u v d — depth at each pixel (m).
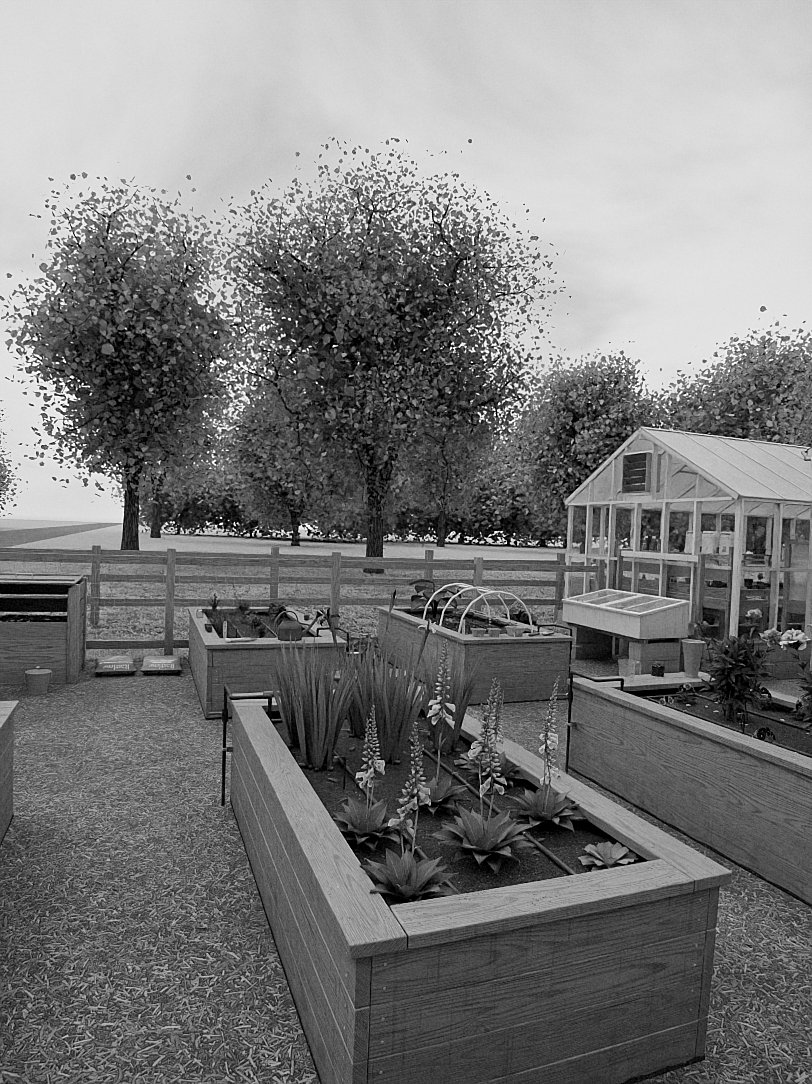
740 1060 1.961
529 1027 1.746
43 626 6.215
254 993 2.216
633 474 9.130
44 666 6.227
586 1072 1.814
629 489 9.200
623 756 4.063
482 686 6.210
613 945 1.829
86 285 24.986
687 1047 1.939
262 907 2.746
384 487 22.260
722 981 2.345
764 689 4.224
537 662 6.402
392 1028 1.610
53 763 4.240
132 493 28.222
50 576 6.789
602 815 2.336
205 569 22.053
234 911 2.705
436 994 1.648
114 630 9.173
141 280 25.148
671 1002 1.911
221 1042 1.984
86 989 2.178
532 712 6.014
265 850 2.729
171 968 2.320
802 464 9.186
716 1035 2.071
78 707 5.538
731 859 3.266
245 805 3.269
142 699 5.895
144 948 2.424
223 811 3.670
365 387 21.148
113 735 4.868
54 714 5.302
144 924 2.575
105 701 5.767
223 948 2.455
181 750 4.626
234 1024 2.064
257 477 47.944
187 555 10.249
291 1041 2.005
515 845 2.144
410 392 20.707
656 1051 1.898
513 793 2.718
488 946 1.693
